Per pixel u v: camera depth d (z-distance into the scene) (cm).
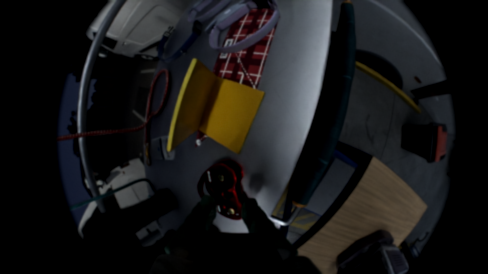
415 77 27.5
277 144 18.5
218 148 21.7
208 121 21.1
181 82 23.5
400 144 61.1
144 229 65.9
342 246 23.0
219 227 24.5
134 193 95.9
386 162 68.5
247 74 18.6
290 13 14.8
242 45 16.9
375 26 25.8
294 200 24.2
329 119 20.7
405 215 14.1
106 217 8.1
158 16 54.9
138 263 6.1
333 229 24.0
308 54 15.4
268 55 17.3
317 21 13.7
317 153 22.2
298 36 15.3
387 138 67.1
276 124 18.2
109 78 385.4
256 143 19.4
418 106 44.9
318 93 15.9
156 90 27.4
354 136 78.9
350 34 15.1
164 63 25.8
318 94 15.9
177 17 65.6
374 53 47.0
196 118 18.3
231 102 19.3
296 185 29.0
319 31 14.0
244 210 13.4
